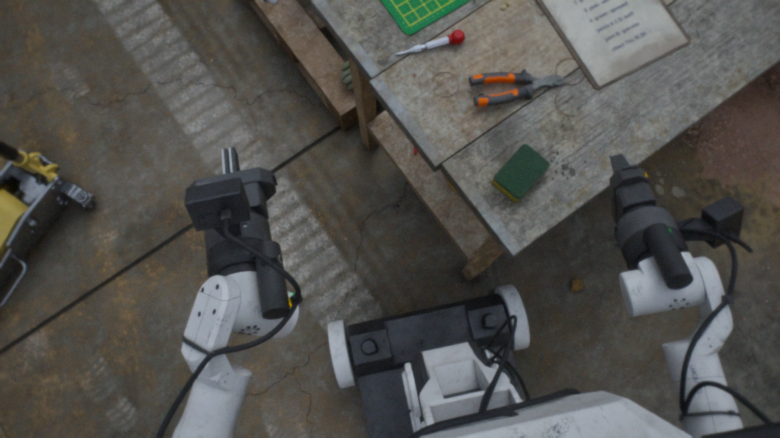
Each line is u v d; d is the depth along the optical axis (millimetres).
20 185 1833
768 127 1964
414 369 1157
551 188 1070
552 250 1873
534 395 1768
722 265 1859
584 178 1074
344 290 1847
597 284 1847
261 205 778
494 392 930
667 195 1914
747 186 1919
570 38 1137
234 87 2016
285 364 1795
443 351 1172
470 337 1623
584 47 1133
